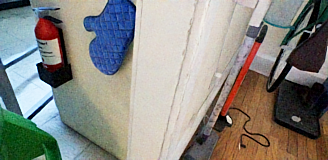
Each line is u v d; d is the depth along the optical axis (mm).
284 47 1458
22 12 2294
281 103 1579
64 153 1030
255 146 1247
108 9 561
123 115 837
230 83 865
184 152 1140
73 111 1048
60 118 1173
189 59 455
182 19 410
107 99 840
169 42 452
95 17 614
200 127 1306
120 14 549
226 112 1330
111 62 659
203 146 1121
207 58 728
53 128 1138
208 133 1070
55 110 1242
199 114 1150
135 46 516
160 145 654
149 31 465
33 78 1443
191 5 388
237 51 1877
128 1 528
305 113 1524
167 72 496
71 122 1124
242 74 1139
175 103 542
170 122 588
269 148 1251
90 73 813
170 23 428
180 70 482
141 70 536
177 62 467
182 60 462
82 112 1003
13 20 2106
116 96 799
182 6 397
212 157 1140
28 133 401
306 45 876
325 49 851
